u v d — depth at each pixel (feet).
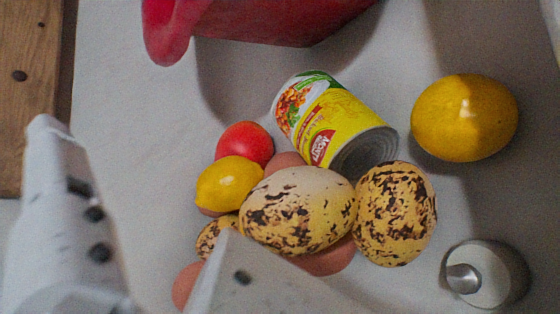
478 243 0.732
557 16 0.315
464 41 0.884
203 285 0.300
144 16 1.154
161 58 1.008
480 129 0.643
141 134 1.513
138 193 1.442
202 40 1.808
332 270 0.989
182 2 0.784
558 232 0.696
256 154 1.349
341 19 1.141
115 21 1.585
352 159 0.931
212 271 0.326
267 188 0.774
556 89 0.708
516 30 0.785
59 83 1.397
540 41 0.738
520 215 0.754
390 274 0.991
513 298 0.681
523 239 0.745
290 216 0.731
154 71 1.621
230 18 1.001
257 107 1.623
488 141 0.658
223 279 0.255
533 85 0.750
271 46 1.581
